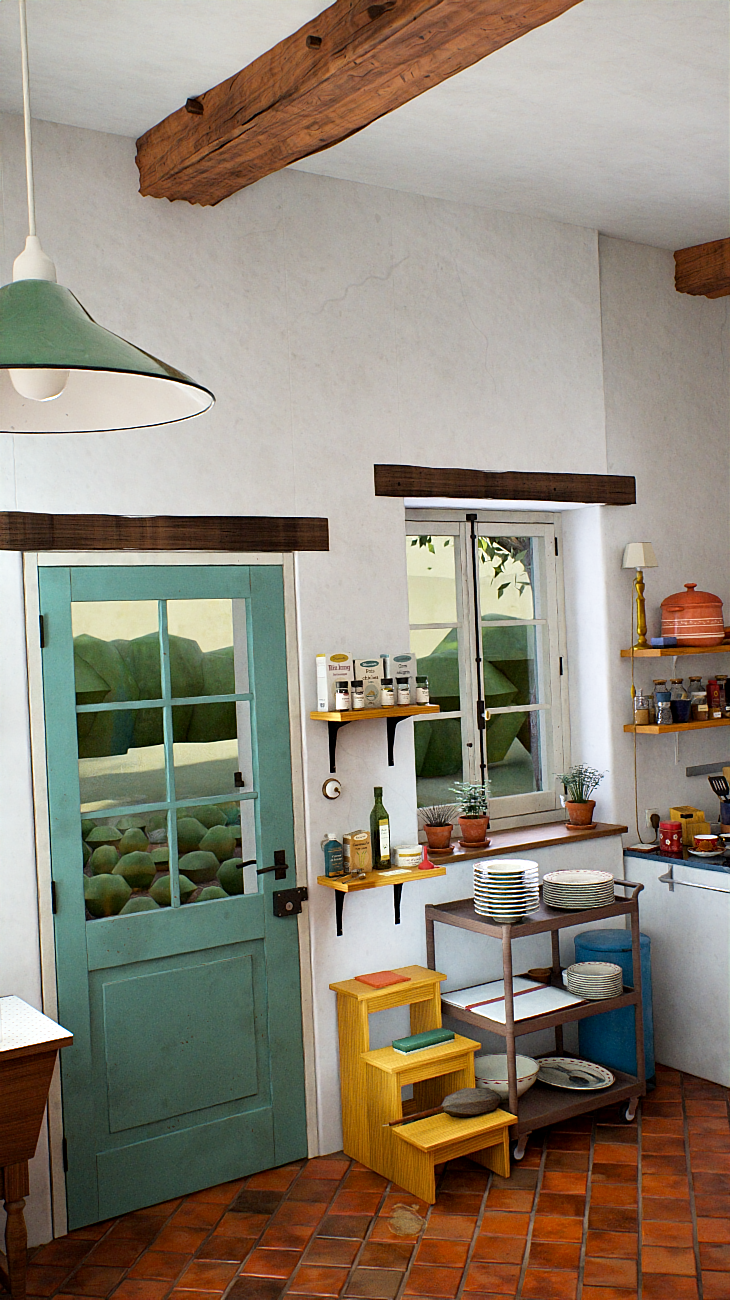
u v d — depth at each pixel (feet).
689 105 12.197
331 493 14.621
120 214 13.208
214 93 11.805
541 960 16.325
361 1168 14.053
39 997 12.618
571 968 15.233
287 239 14.335
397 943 15.057
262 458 14.118
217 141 11.744
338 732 14.631
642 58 11.074
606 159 13.887
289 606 14.301
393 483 15.080
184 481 13.578
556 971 16.172
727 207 15.846
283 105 10.731
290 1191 13.557
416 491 15.280
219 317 13.840
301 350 14.420
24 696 12.569
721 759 18.747
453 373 15.647
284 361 14.294
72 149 12.923
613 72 11.374
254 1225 12.797
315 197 14.552
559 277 16.659
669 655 17.001
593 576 17.472
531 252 16.391
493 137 13.163
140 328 13.317
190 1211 13.166
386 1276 11.670
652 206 15.837
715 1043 16.112
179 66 11.253
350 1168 14.099
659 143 13.303
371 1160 13.994
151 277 13.395
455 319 15.676
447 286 15.612
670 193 15.230
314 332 14.520
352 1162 14.257
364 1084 14.049
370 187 14.984
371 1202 13.194
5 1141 10.726
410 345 15.284
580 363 16.850
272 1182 13.788
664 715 17.173
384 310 15.074
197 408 4.187
